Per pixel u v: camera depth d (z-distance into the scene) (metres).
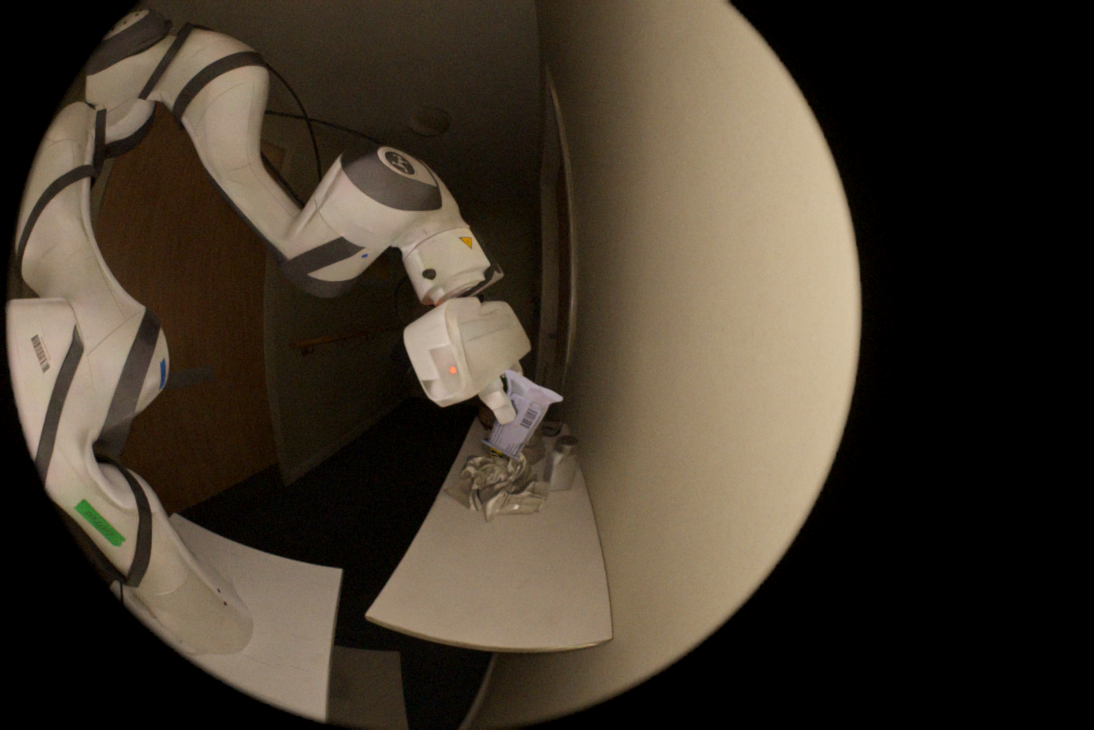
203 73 0.102
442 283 0.254
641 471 0.193
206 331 0.883
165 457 0.582
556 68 0.539
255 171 0.225
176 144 0.573
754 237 0.071
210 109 0.132
